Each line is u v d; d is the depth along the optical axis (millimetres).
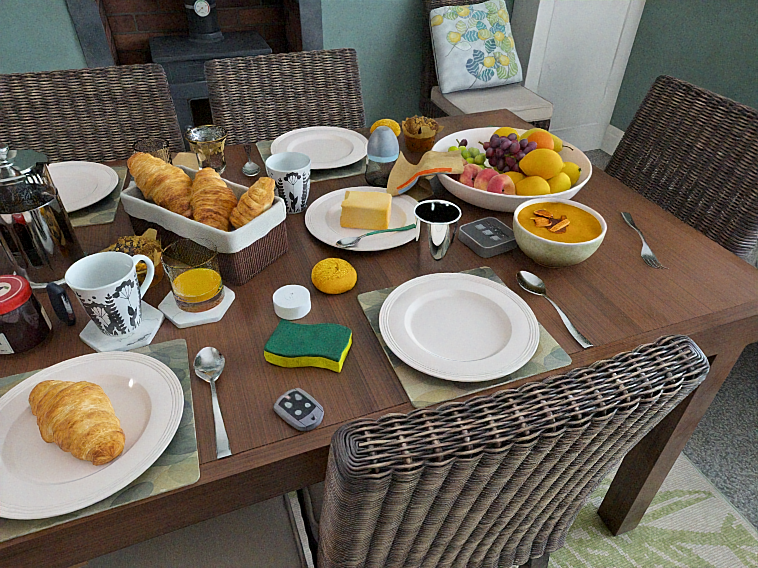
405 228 979
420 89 2575
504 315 800
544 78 2719
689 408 1025
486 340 766
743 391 1703
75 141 1304
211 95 1369
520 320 785
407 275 903
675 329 806
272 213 876
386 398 695
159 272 865
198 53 2238
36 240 808
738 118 1119
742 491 1434
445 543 709
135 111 1318
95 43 2117
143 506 584
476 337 770
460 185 1020
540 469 583
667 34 2594
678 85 1283
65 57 2121
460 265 927
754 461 1506
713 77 2423
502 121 1446
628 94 2882
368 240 958
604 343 780
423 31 2448
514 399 512
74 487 572
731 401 1670
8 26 2006
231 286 874
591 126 3013
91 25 2079
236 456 626
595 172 1212
